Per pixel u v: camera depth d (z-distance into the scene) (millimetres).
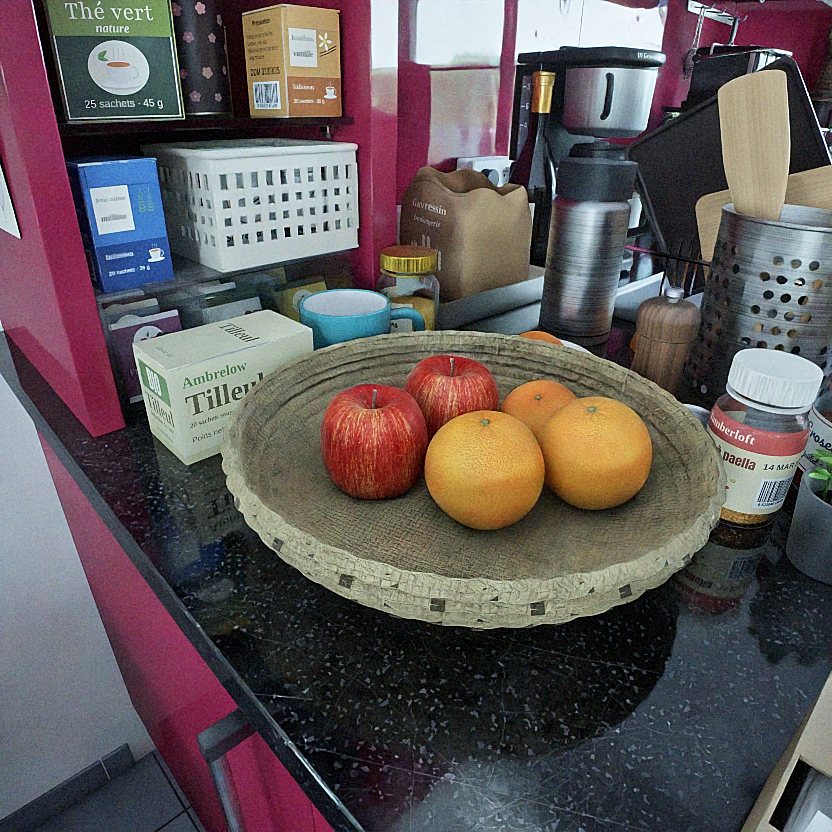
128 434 488
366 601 276
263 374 466
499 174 1176
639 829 221
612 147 887
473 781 239
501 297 763
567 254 636
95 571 779
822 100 2325
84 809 1038
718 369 500
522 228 762
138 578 538
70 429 493
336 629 310
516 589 249
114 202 448
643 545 335
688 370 542
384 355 516
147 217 470
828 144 2149
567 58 850
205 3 526
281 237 552
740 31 1799
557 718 265
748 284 459
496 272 767
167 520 389
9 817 955
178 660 525
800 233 421
